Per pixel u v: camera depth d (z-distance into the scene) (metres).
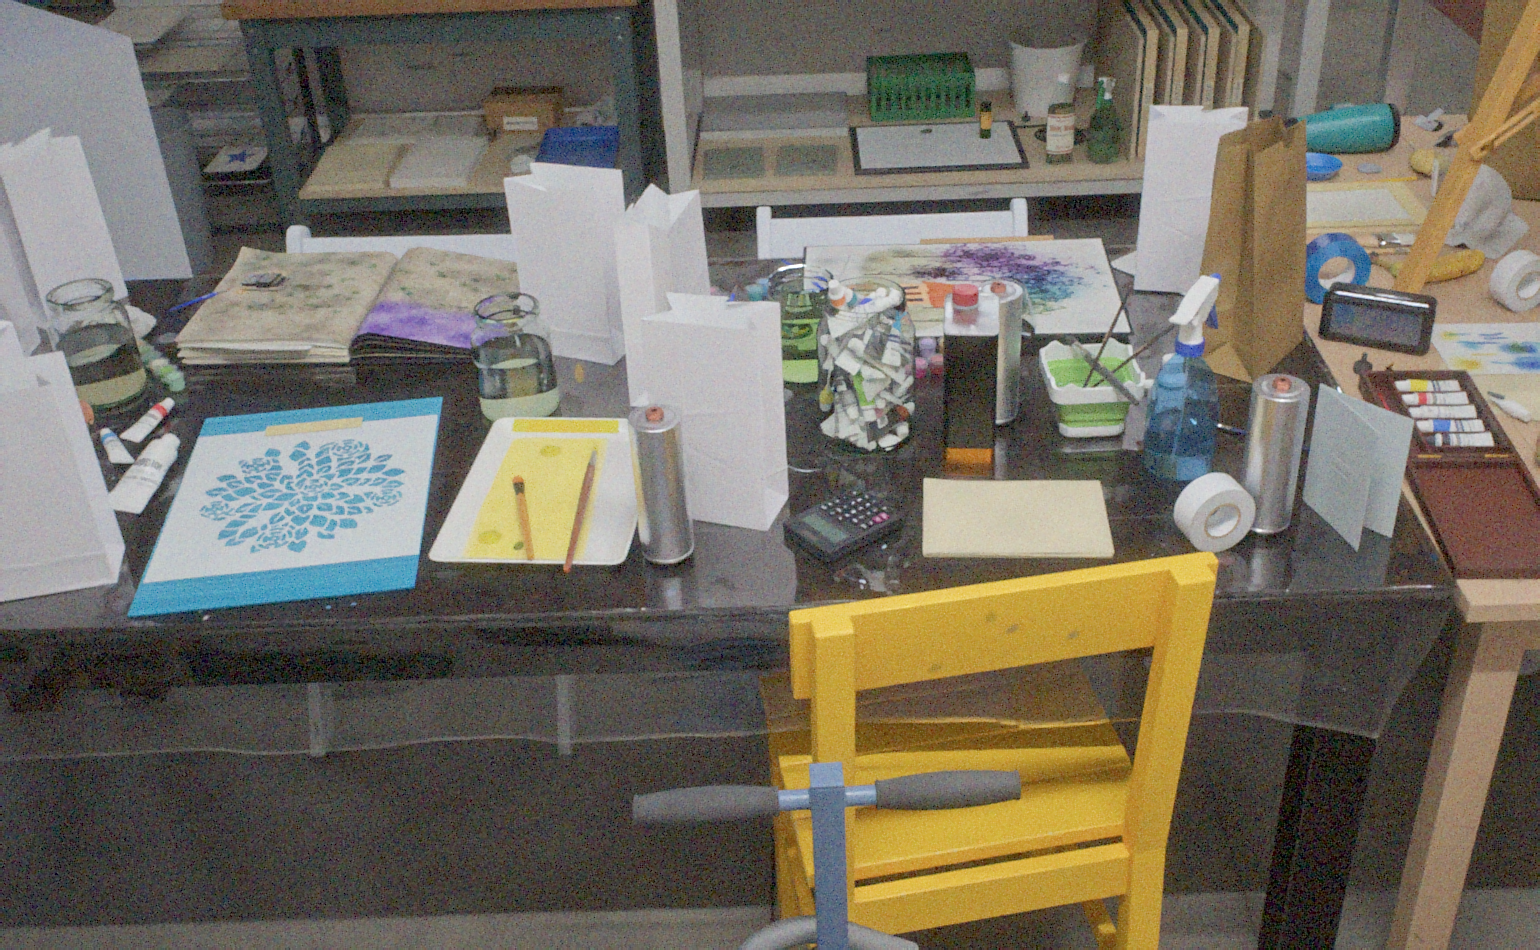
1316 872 1.963
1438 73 5.399
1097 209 4.499
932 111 4.522
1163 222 2.255
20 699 2.749
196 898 2.384
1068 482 1.873
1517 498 1.852
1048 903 1.838
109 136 3.428
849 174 4.196
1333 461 1.761
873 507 1.820
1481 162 2.147
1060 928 2.281
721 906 2.337
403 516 1.859
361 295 2.301
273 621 1.704
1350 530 1.752
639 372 2.054
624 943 2.284
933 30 4.681
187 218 4.230
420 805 2.538
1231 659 2.783
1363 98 5.211
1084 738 1.961
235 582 1.757
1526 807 2.455
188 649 1.721
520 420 2.015
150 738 2.697
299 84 4.690
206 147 4.850
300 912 2.354
